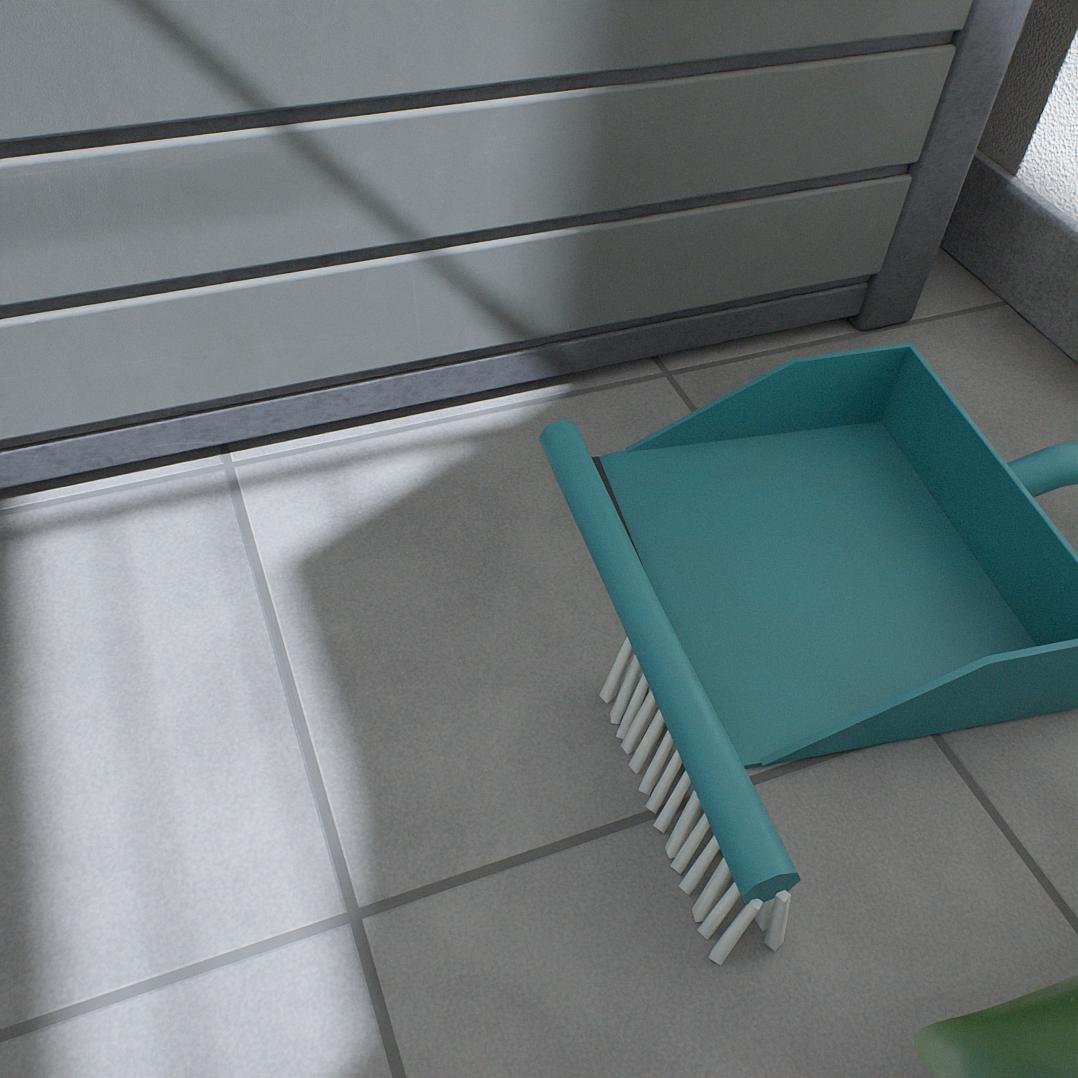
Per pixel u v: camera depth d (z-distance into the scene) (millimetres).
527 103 546
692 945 453
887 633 572
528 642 561
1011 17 617
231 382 600
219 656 545
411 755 510
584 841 484
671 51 555
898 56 610
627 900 466
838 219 683
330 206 546
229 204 525
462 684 540
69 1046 414
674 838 473
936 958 455
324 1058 415
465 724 524
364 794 495
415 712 527
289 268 568
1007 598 590
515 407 693
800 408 670
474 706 531
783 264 693
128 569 582
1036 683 514
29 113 463
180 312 557
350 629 561
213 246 538
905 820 500
